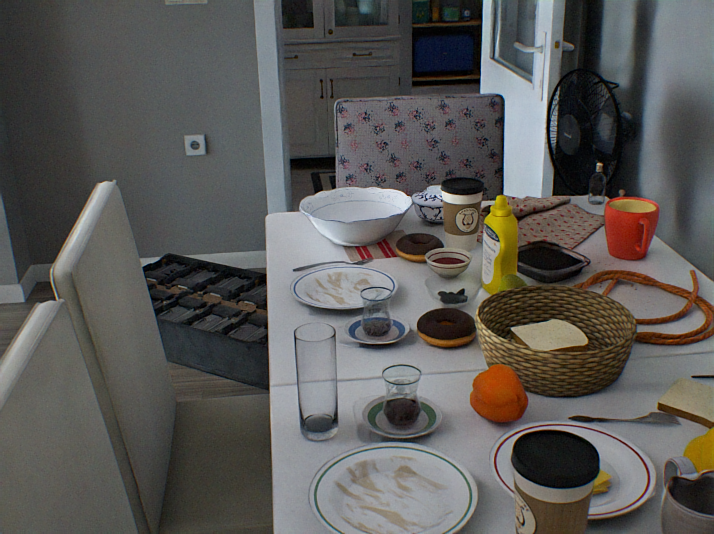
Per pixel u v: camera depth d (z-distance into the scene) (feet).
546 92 8.983
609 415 4.070
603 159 8.127
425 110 7.783
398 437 3.846
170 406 5.837
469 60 25.080
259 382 9.203
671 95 8.703
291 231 6.541
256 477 5.264
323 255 6.065
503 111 7.866
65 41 10.964
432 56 24.903
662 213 9.075
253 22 11.137
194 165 11.771
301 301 5.176
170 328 9.620
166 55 11.171
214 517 4.945
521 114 9.926
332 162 17.599
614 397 4.219
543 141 9.186
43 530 3.076
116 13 10.904
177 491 5.179
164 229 12.073
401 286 5.531
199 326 9.655
